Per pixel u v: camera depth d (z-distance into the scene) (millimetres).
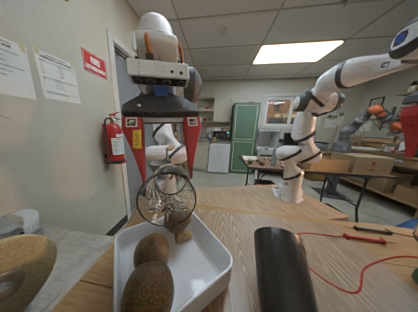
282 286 180
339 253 326
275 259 205
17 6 659
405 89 2409
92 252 411
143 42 185
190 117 244
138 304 153
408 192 1875
